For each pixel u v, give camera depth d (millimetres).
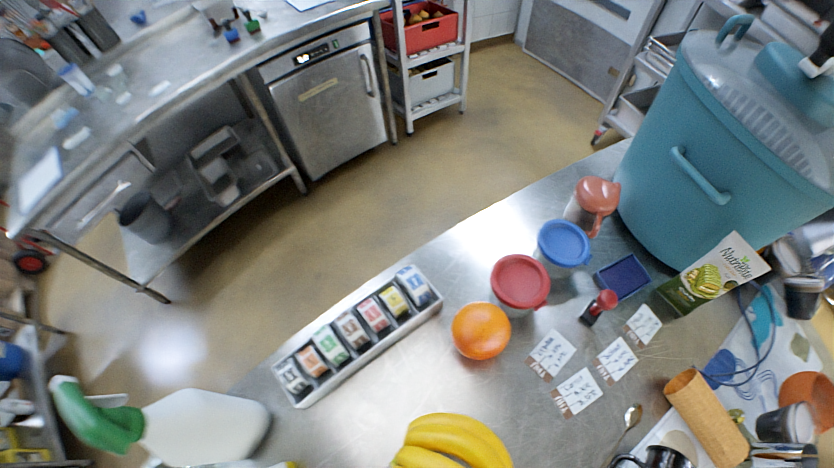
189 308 1404
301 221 1506
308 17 752
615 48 1376
